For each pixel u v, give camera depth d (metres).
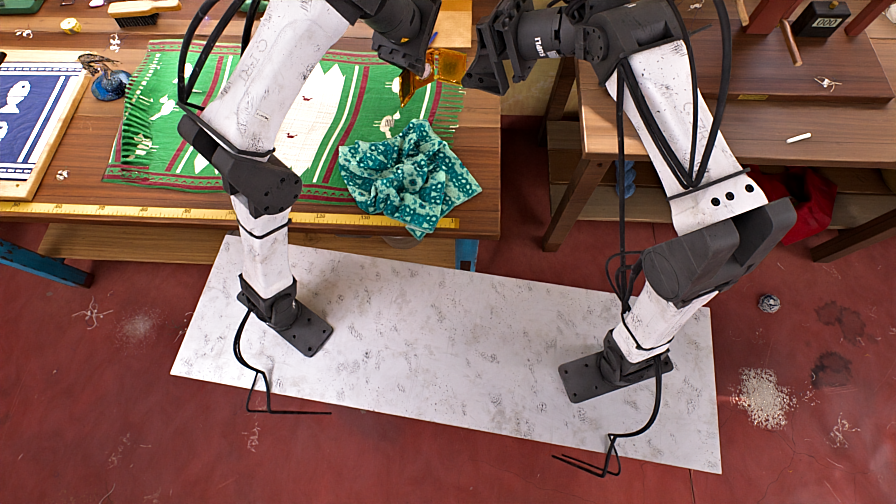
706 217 0.377
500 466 1.444
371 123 1.026
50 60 1.104
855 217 1.558
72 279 1.641
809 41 1.146
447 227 0.915
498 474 1.435
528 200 1.837
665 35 0.419
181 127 0.450
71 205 0.954
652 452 0.715
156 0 1.210
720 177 0.381
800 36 1.149
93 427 1.517
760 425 1.477
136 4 1.139
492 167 0.972
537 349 0.785
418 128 0.980
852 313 1.621
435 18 0.592
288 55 0.422
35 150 0.993
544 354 0.781
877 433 1.460
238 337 0.716
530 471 1.436
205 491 1.432
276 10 0.415
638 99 0.391
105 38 1.156
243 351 0.794
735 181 0.381
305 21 0.409
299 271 0.853
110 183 0.976
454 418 0.742
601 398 0.750
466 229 0.913
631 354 0.613
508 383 0.763
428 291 0.832
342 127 1.020
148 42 1.146
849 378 1.531
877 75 1.096
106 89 1.070
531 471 1.436
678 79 0.400
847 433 1.462
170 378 1.578
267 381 0.765
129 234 1.579
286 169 0.505
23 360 1.614
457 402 0.752
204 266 1.748
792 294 1.654
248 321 0.816
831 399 1.505
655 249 0.443
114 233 1.582
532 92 1.757
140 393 1.559
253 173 0.457
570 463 0.907
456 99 1.050
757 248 0.397
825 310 1.627
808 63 1.116
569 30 0.488
